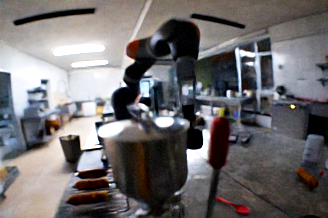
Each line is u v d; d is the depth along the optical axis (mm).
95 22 2498
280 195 390
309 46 2063
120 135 223
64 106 5731
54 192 1496
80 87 7718
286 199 361
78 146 2420
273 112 2588
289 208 318
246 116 3868
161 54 684
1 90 2921
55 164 2273
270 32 2879
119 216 399
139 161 215
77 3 1721
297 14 1969
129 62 6437
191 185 553
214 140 197
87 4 1819
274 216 311
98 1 1807
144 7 2155
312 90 2196
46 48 3255
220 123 192
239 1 1962
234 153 786
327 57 1655
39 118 2950
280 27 2584
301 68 2358
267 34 3021
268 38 3241
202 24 3070
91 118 6990
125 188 232
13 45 2360
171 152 229
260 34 3133
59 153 2779
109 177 610
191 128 461
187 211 413
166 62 8288
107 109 3290
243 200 419
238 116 3681
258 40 3565
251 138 969
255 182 501
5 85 2960
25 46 2677
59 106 5500
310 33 1932
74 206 402
